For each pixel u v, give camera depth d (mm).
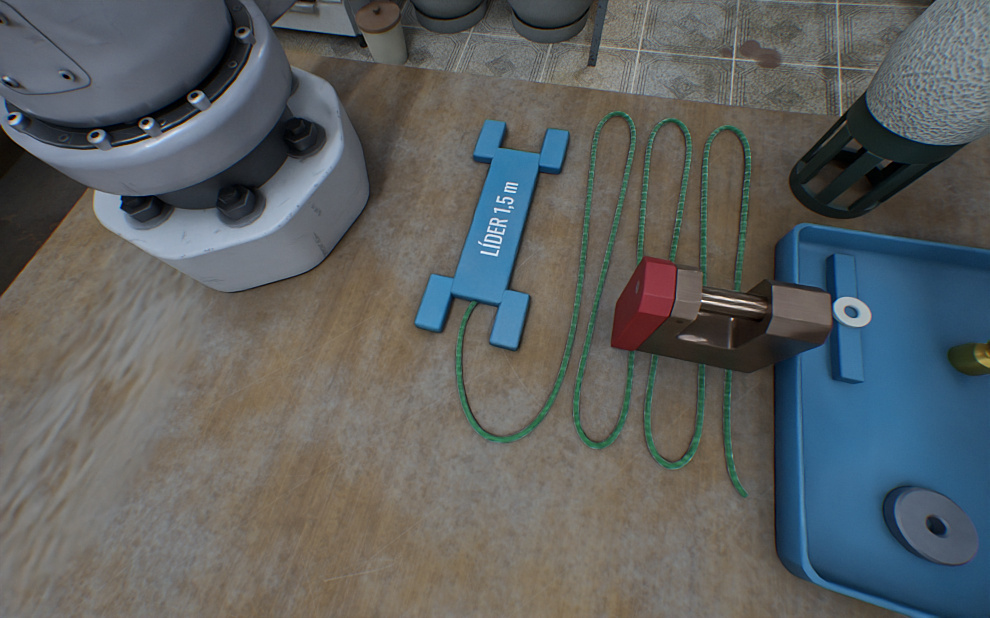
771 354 177
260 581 190
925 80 168
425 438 209
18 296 263
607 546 185
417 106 301
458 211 262
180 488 209
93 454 220
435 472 202
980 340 203
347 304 242
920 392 196
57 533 206
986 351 190
